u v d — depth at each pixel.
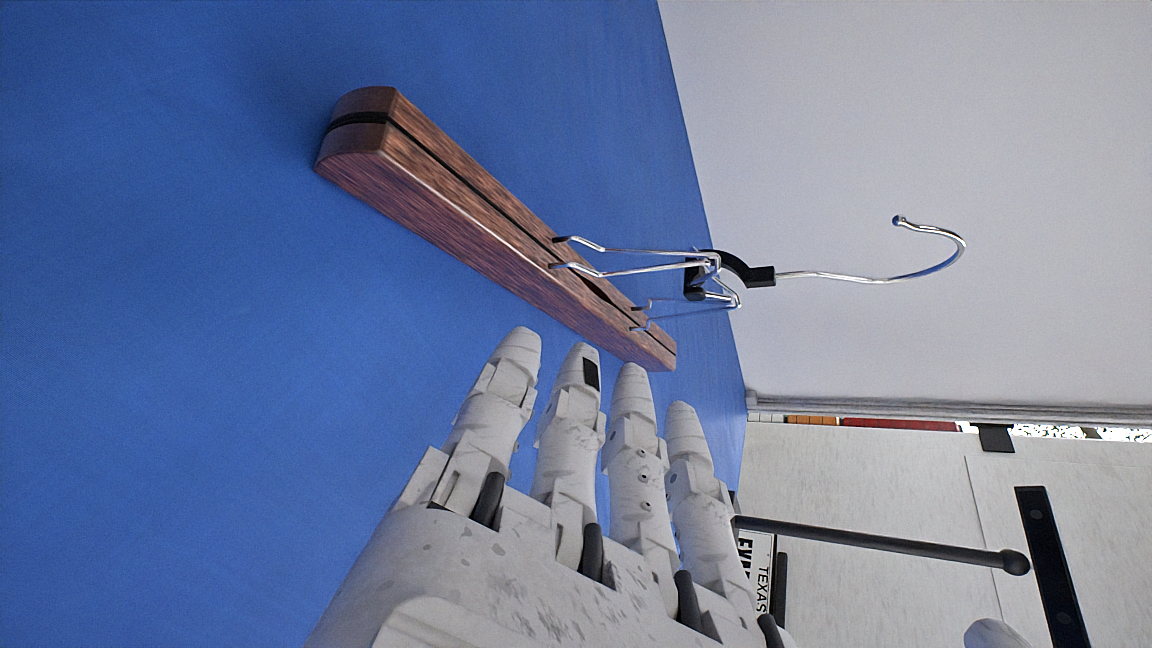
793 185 0.569
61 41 0.108
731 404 0.723
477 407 0.099
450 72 0.219
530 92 0.276
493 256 0.207
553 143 0.297
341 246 0.167
